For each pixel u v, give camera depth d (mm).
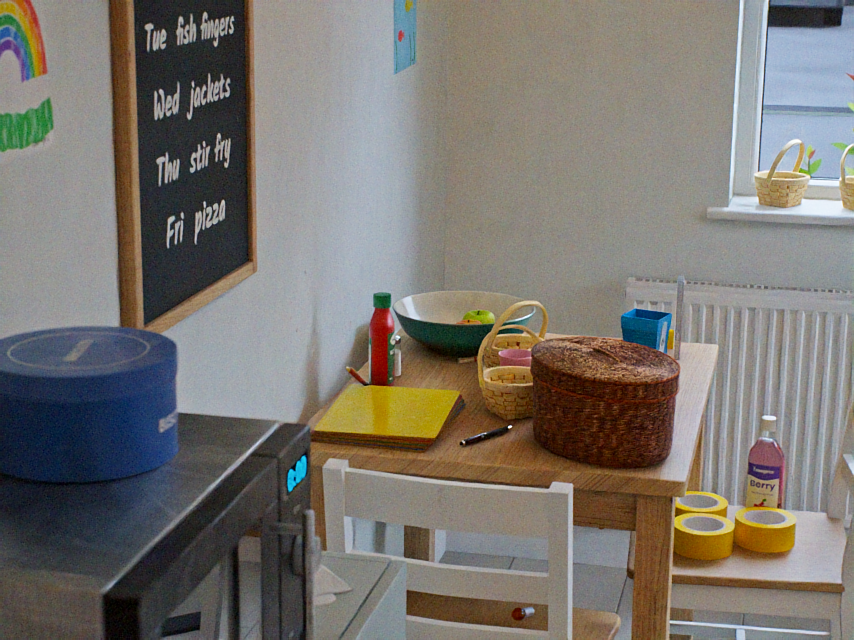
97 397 1560
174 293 2394
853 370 4024
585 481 2794
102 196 2169
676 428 3030
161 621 1378
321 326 3206
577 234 4180
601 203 4148
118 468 1587
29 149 1956
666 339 3434
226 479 1610
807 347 4042
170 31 2315
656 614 2843
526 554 4396
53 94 2010
